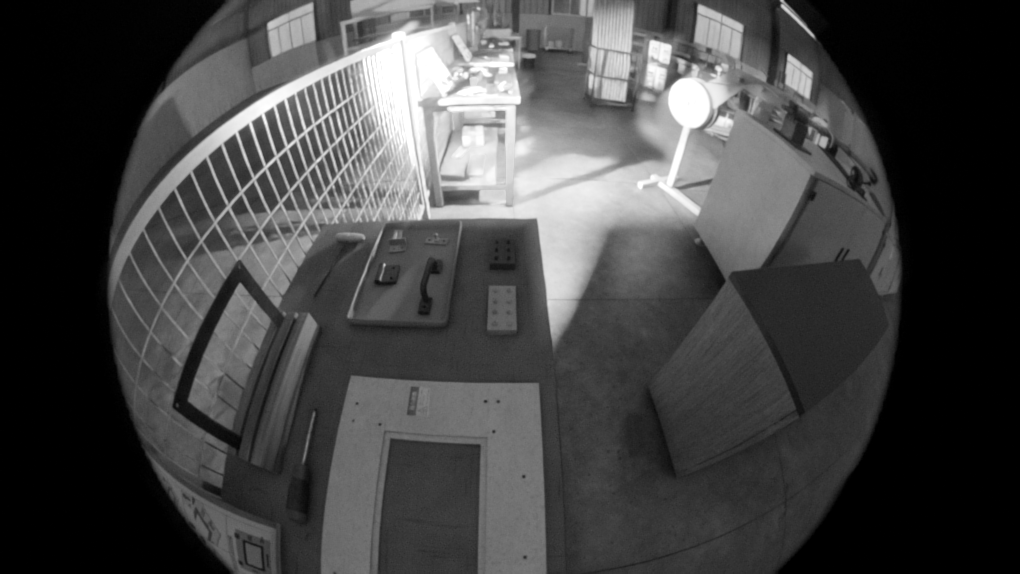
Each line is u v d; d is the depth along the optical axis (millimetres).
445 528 344
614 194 2370
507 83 1817
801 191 942
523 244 729
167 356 1248
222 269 1813
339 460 392
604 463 1086
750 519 796
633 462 1078
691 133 3666
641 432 1162
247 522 248
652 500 961
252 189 2644
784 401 529
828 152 1192
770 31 6828
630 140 3210
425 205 2018
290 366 455
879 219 860
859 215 911
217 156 3812
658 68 4446
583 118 3646
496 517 352
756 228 1310
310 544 294
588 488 1021
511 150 1885
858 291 693
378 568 290
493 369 518
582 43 9472
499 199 2283
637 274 1778
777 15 5403
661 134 3467
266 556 234
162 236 2247
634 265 1829
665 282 1736
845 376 478
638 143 3166
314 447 407
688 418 960
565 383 1331
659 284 1725
